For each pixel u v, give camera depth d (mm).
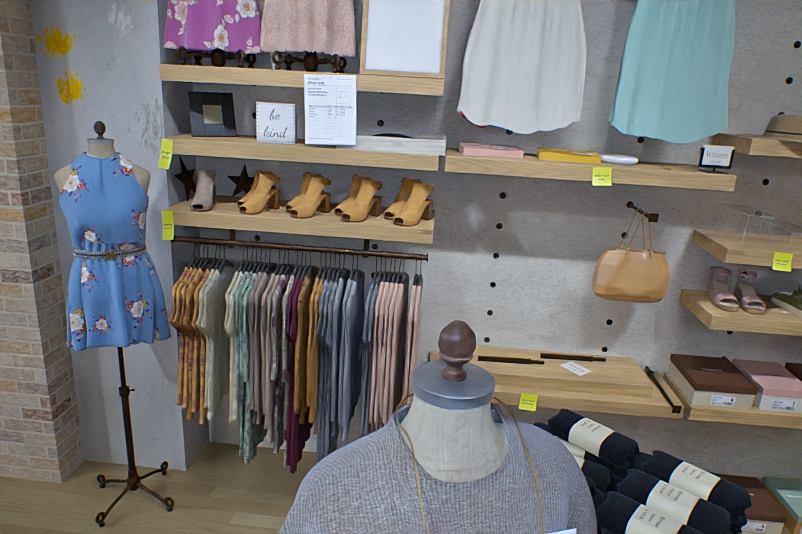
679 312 2903
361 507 642
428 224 2541
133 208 2354
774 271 2806
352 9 2382
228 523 2728
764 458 3103
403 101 2712
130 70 2491
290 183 2867
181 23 2410
